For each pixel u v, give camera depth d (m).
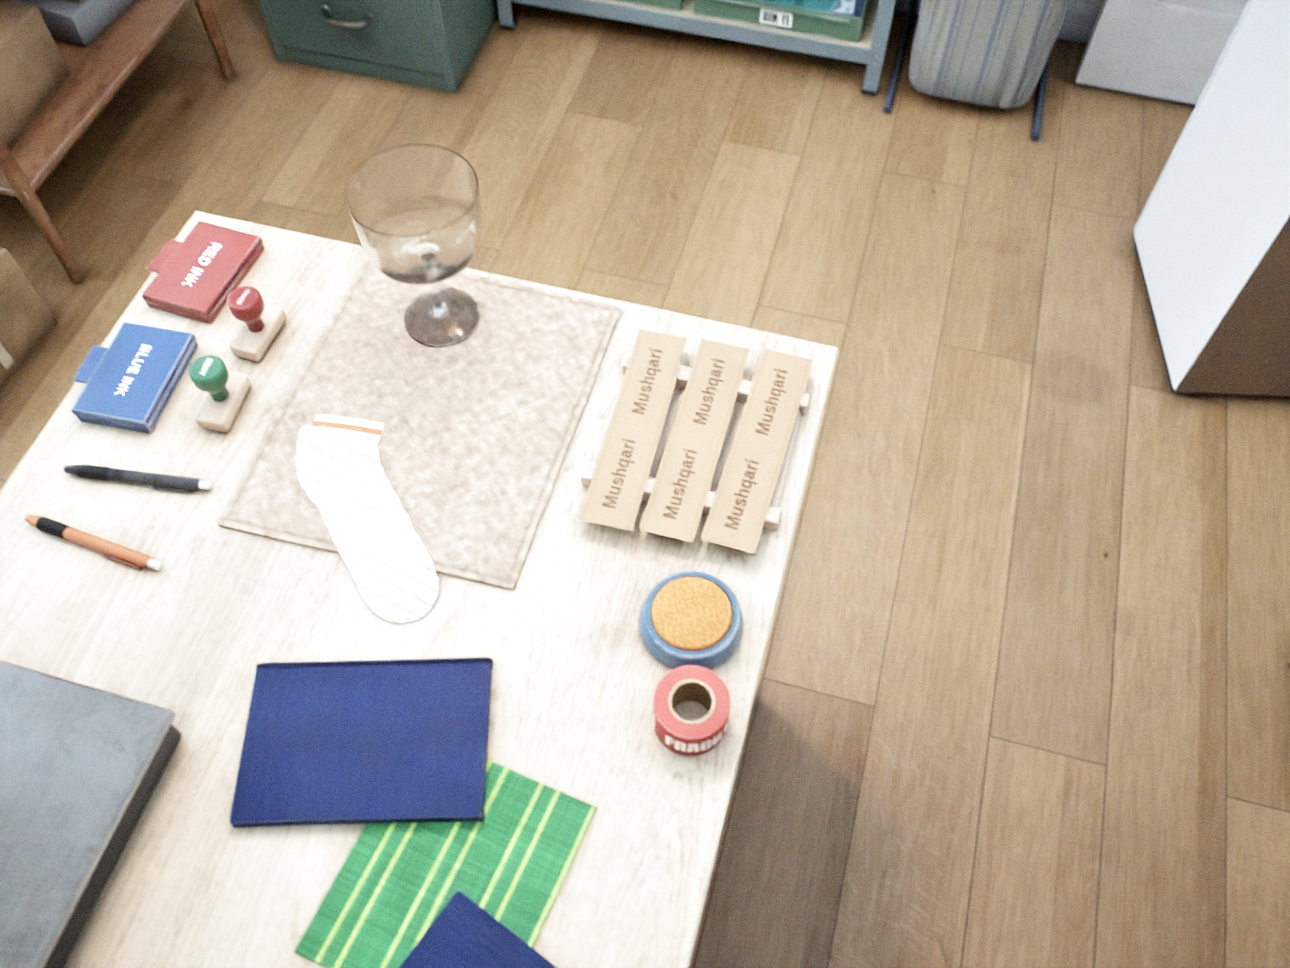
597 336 1.085
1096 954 1.627
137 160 2.525
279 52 2.695
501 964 0.769
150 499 0.987
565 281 2.332
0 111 2.123
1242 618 1.922
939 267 2.360
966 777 1.769
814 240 2.400
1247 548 1.997
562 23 2.802
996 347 2.243
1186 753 1.792
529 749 0.866
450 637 0.917
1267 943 1.636
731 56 2.735
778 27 2.599
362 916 0.797
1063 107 2.641
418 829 0.830
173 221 2.421
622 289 2.321
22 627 0.919
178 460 1.009
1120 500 2.050
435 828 0.831
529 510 0.978
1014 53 2.441
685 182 2.494
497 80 2.681
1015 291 2.325
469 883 0.810
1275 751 1.794
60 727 0.823
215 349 1.079
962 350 2.239
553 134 2.578
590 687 0.894
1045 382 2.196
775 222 2.428
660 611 0.901
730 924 1.648
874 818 1.734
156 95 2.647
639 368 1.046
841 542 1.999
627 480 0.980
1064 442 2.119
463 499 0.983
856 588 1.949
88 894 0.782
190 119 2.601
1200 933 1.643
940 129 2.595
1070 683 1.856
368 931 0.791
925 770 1.775
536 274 2.342
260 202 2.454
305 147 2.550
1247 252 1.893
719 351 1.055
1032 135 2.569
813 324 2.273
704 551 0.962
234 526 0.967
